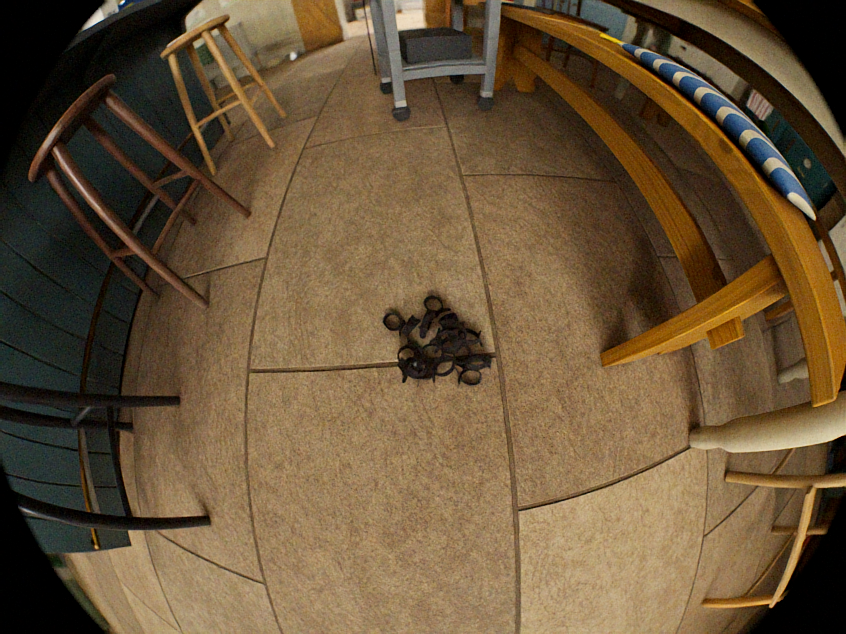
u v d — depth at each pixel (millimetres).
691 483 350
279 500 408
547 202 651
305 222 662
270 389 497
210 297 594
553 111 875
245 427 469
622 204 651
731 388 417
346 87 1055
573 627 252
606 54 231
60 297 247
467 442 448
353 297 567
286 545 369
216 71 1497
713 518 288
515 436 447
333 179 724
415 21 2177
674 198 321
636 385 460
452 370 470
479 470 427
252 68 644
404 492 418
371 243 618
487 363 476
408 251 604
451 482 422
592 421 443
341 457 445
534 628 269
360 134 820
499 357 507
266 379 505
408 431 460
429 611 312
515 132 791
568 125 828
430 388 488
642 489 373
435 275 577
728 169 131
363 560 363
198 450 440
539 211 638
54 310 222
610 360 454
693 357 469
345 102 963
